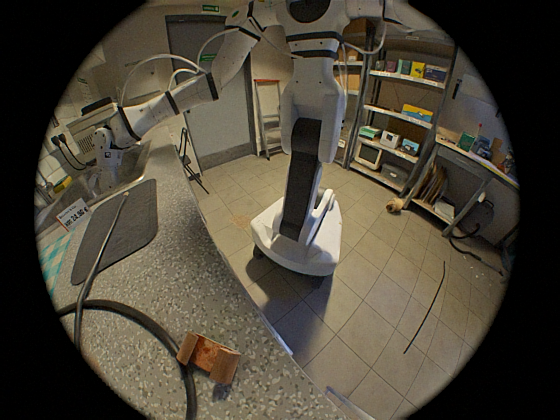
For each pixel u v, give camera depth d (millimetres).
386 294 824
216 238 1236
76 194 322
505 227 732
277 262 823
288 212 672
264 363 69
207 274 115
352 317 750
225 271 118
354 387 455
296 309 819
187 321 85
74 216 145
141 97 1045
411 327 626
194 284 107
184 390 50
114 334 64
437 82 735
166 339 69
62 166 320
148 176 260
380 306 772
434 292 751
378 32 1041
